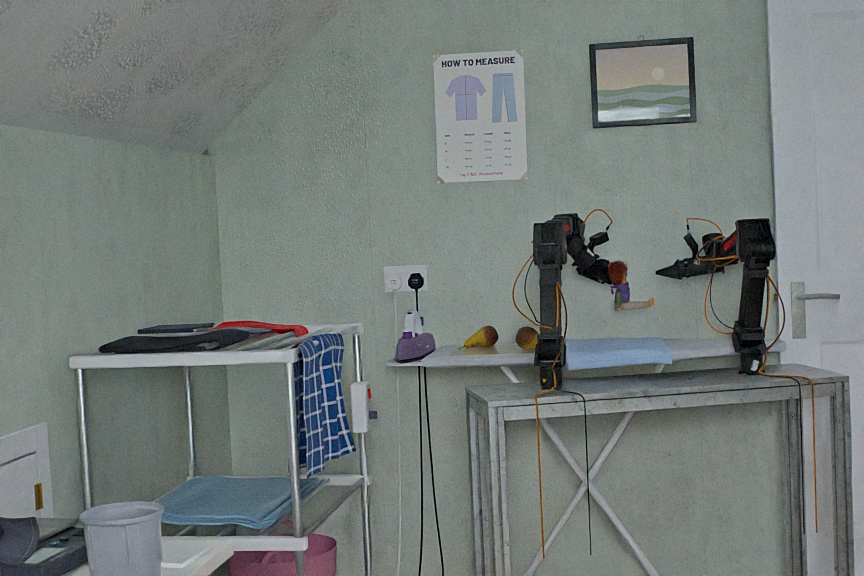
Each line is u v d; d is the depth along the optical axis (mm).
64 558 1777
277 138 4005
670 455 3847
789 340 3636
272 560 4023
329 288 4004
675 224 3803
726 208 3774
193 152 3972
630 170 3817
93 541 1683
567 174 3851
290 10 3596
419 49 3908
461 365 3484
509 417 3075
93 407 3066
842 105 3579
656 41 3764
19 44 2520
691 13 3757
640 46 3774
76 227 3012
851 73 3570
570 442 3898
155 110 3412
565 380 3399
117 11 2746
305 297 4020
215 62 3467
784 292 3630
